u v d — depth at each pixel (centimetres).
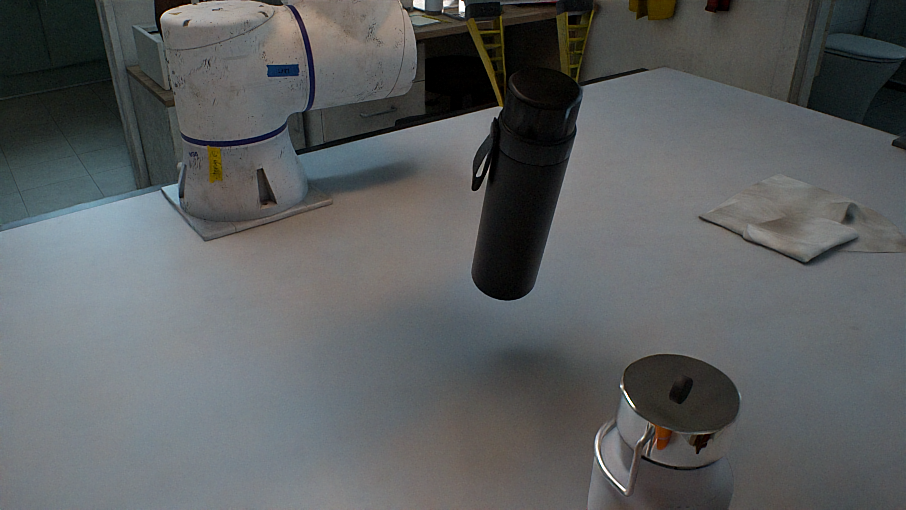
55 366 76.7
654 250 99.2
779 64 235.7
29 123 385.3
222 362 77.6
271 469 64.3
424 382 74.9
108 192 307.1
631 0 273.7
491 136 63.0
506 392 73.6
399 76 108.7
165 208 110.2
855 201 113.0
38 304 87.1
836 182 119.8
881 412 70.6
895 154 131.3
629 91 162.9
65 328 82.8
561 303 87.8
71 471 63.7
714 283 91.8
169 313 85.6
